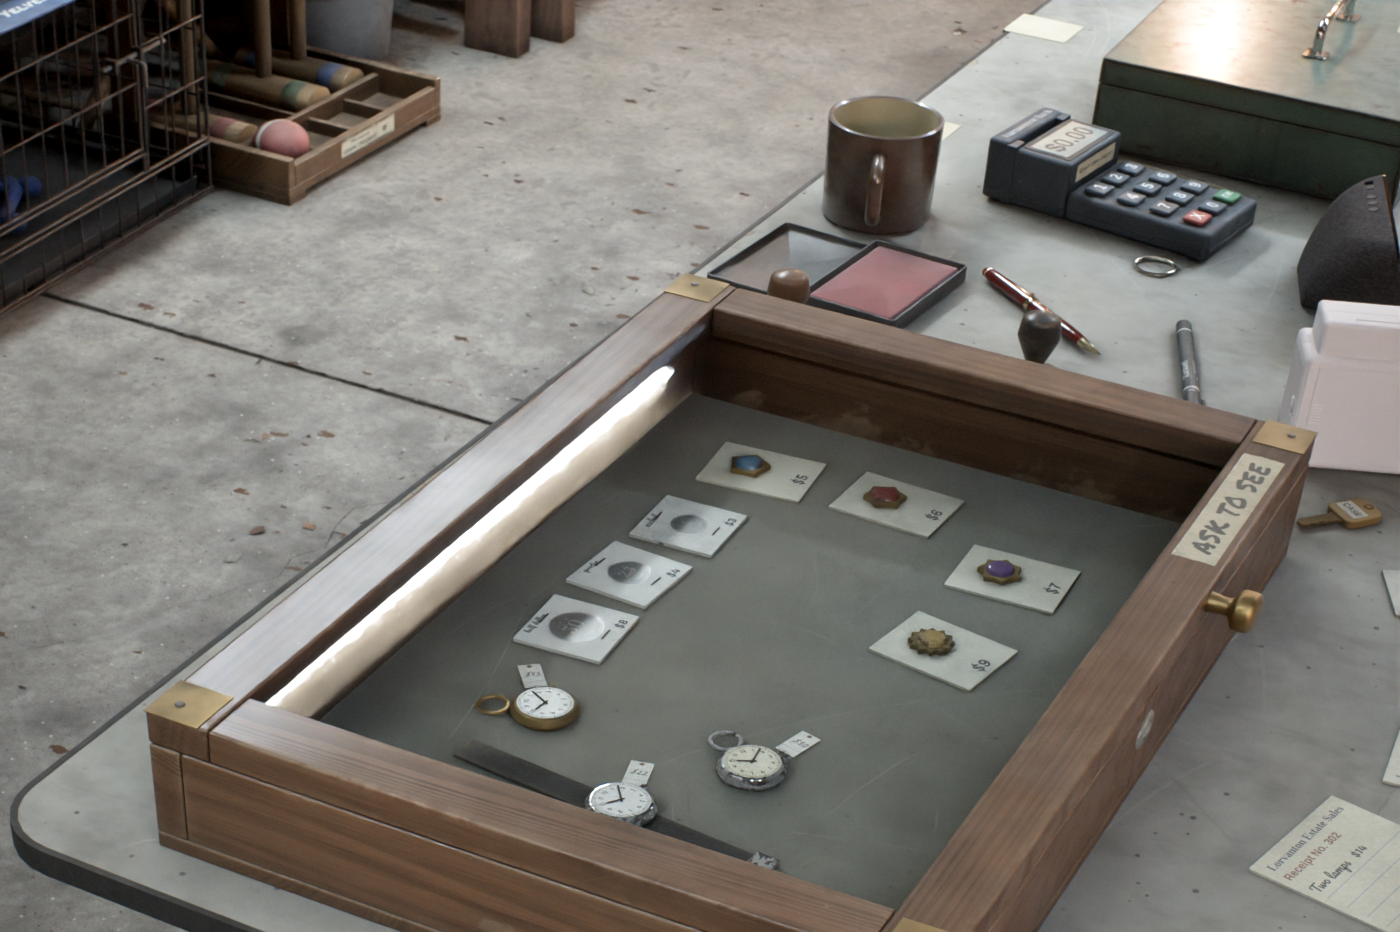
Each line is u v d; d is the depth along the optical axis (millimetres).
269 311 3262
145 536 2823
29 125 3608
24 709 2554
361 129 3597
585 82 3908
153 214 3475
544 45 4022
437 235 3459
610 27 4095
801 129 3799
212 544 2816
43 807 1368
